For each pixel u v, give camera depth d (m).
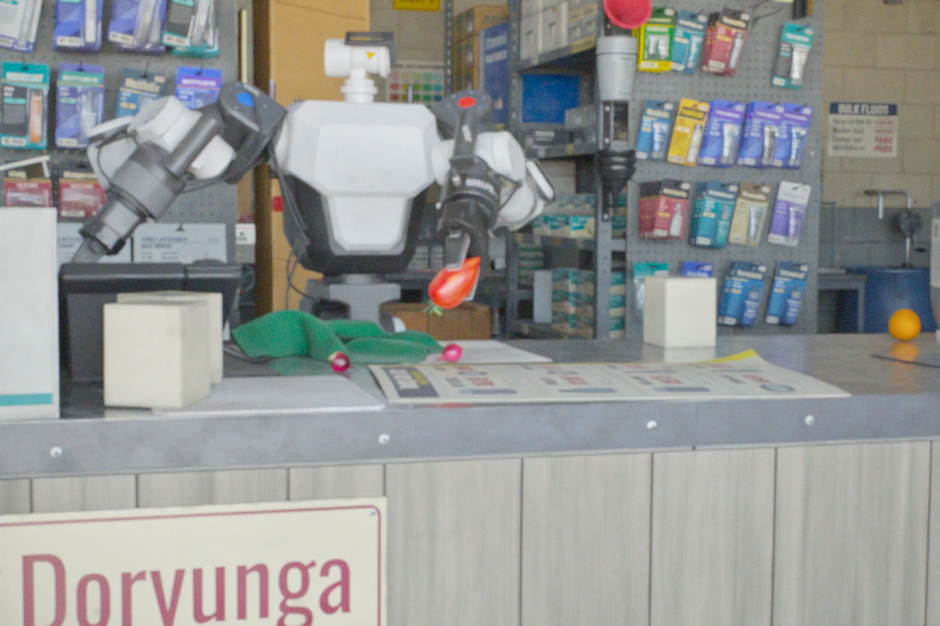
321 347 1.966
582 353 2.071
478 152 2.122
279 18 3.769
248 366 1.840
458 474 1.501
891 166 8.411
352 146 2.451
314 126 2.434
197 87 3.478
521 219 2.353
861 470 1.634
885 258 8.446
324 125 2.432
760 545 1.606
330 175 2.442
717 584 1.595
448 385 1.641
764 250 4.189
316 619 1.469
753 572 1.606
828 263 8.344
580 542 1.545
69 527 1.393
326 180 2.441
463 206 2.035
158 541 1.418
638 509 1.561
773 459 1.602
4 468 1.375
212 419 1.426
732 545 1.596
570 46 4.270
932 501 1.664
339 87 3.828
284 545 1.454
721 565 1.594
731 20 4.002
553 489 1.532
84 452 1.394
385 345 2.001
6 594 1.382
